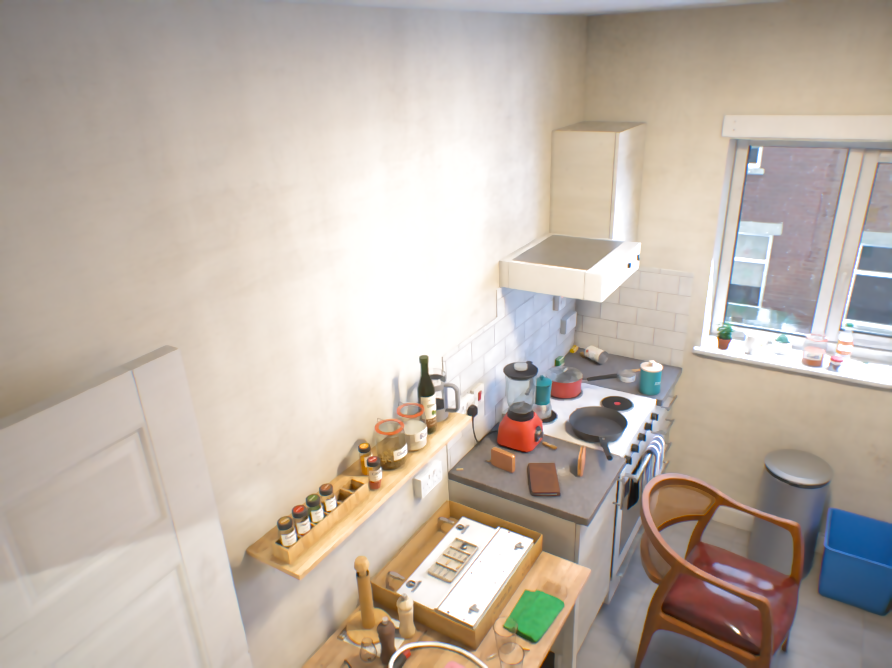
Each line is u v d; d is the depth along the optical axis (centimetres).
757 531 331.4
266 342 169.4
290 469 186.7
